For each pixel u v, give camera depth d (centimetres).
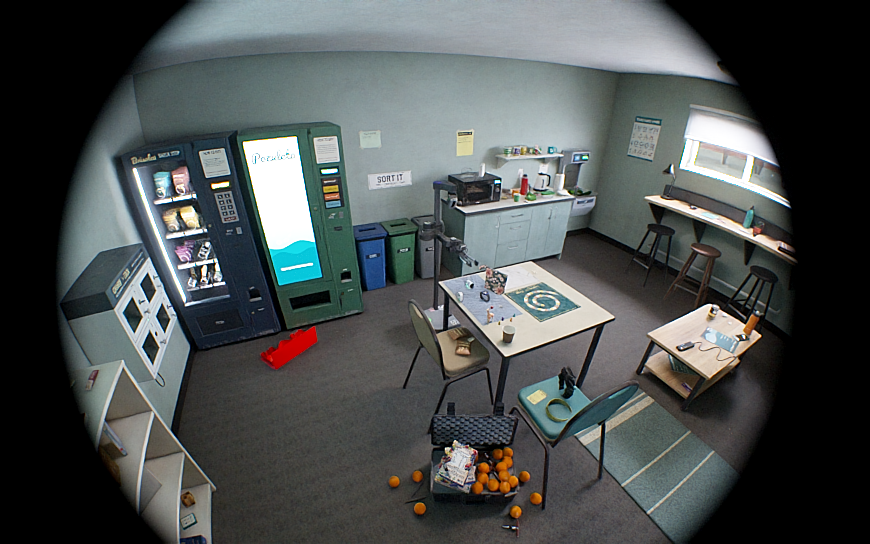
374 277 370.0
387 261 392.8
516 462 198.7
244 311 280.3
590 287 380.1
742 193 302.1
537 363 274.4
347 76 289.7
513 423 182.5
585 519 165.5
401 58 299.5
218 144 212.6
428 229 263.7
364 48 269.0
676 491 171.8
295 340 273.3
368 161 337.1
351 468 196.1
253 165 228.5
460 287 242.5
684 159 360.1
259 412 230.9
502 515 170.8
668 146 370.1
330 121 303.7
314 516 169.8
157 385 201.3
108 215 177.5
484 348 219.9
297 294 293.3
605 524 161.8
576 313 213.2
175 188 236.7
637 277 400.2
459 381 258.2
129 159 191.6
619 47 216.3
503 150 393.5
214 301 264.8
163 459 149.1
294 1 120.0
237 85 257.7
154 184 229.1
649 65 290.2
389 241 359.7
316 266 287.2
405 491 184.0
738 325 243.8
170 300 255.6
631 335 303.0
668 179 381.3
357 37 215.6
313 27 174.1
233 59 246.4
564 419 167.3
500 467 176.8
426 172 368.5
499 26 182.0
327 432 218.4
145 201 214.1
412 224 364.3
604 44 212.5
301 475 190.9
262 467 194.0
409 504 177.3
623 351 284.2
